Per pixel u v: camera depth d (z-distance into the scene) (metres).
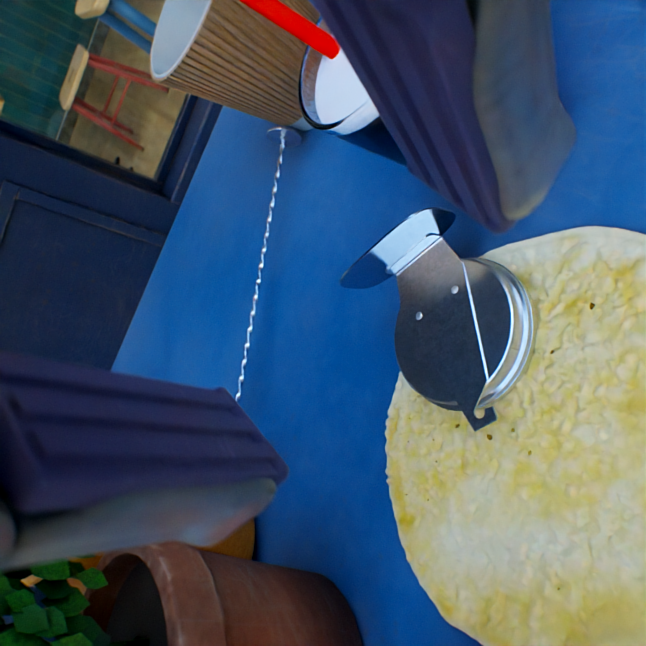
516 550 0.226
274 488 0.070
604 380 0.215
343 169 0.383
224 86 0.371
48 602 0.184
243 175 0.500
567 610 0.207
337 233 0.372
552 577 0.213
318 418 0.343
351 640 0.271
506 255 0.259
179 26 0.412
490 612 0.227
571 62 0.262
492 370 0.236
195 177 0.586
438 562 0.252
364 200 0.358
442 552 0.253
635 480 0.199
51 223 1.076
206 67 0.353
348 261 0.356
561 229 0.246
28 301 1.116
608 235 0.226
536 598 0.215
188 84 0.368
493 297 0.242
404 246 0.263
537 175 0.059
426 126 0.054
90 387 0.055
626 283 0.217
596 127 0.244
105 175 1.086
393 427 0.290
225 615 0.230
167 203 1.162
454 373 0.249
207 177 0.561
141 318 0.612
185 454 0.056
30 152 1.010
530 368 0.240
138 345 0.600
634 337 0.210
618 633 0.189
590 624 0.198
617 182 0.231
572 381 0.224
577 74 0.258
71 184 1.063
